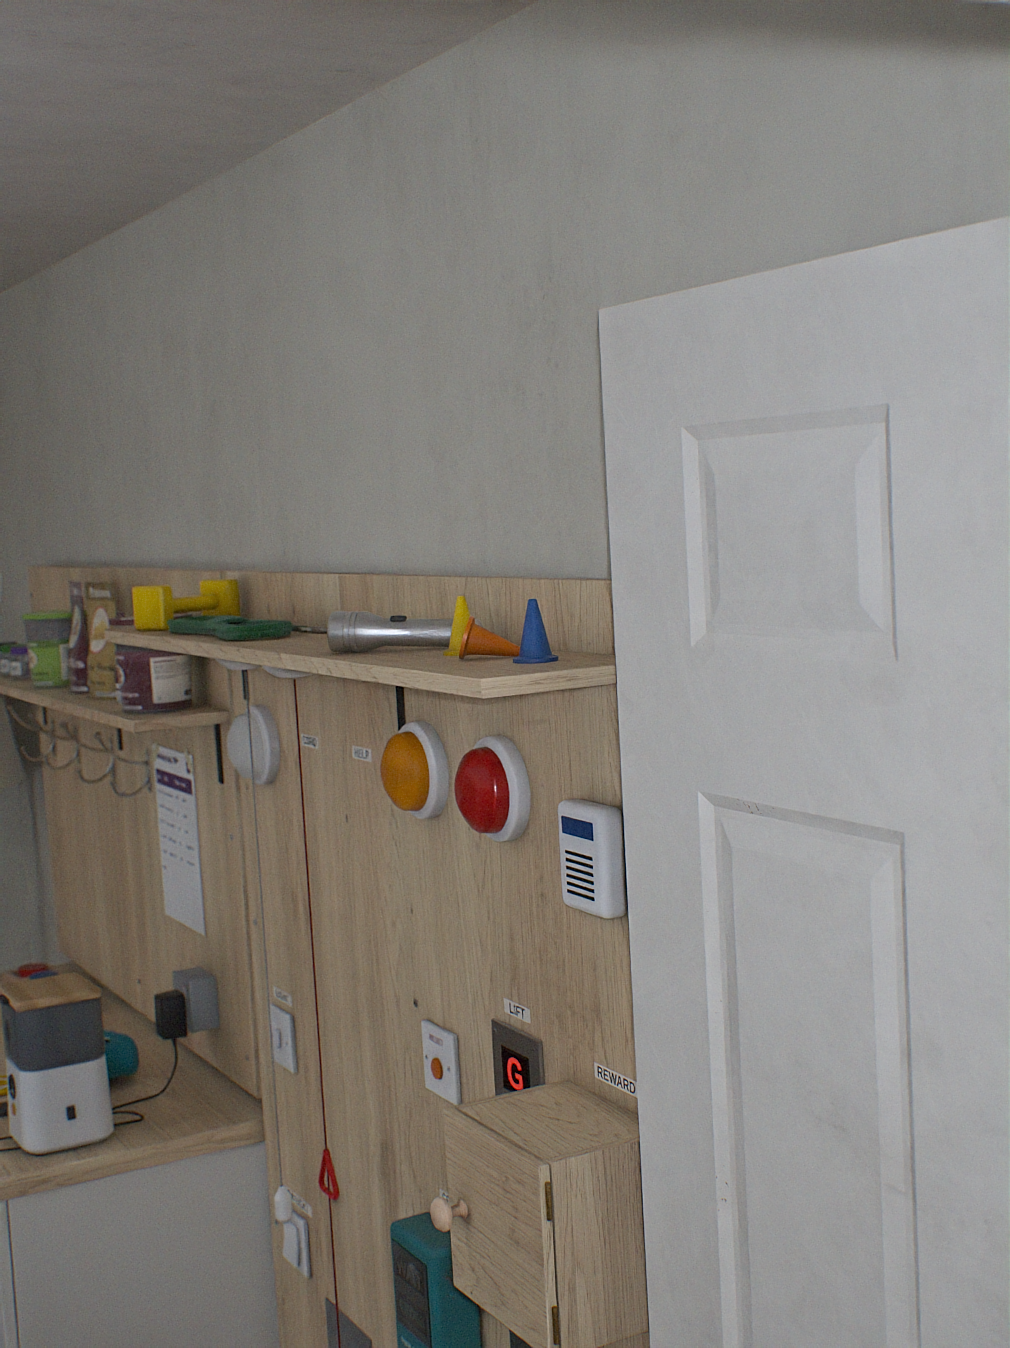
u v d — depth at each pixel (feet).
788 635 4.387
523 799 6.317
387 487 7.515
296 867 8.402
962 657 3.829
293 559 8.511
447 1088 7.097
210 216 9.051
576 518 6.193
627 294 5.781
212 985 9.590
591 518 6.107
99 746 11.191
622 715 5.056
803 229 4.976
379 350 7.457
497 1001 6.707
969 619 3.799
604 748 5.856
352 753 7.686
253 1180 9.213
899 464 3.945
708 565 4.656
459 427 6.893
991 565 3.727
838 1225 4.412
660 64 5.500
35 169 8.496
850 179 4.785
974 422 3.731
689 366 4.609
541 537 6.419
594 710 5.888
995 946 3.824
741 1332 4.862
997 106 4.298
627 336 4.849
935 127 4.488
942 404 3.809
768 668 4.436
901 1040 4.158
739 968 4.680
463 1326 7.046
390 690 7.285
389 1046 7.640
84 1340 8.837
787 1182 4.583
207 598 8.516
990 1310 3.947
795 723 4.361
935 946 3.992
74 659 10.319
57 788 12.217
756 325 4.347
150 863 10.466
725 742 4.627
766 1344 4.736
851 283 4.028
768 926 4.550
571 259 6.061
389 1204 7.804
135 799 10.611
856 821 4.192
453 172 6.740
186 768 9.689
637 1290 5.683
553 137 6.088
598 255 5.911
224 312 9.006
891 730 4.053
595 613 5.825
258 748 8.436
